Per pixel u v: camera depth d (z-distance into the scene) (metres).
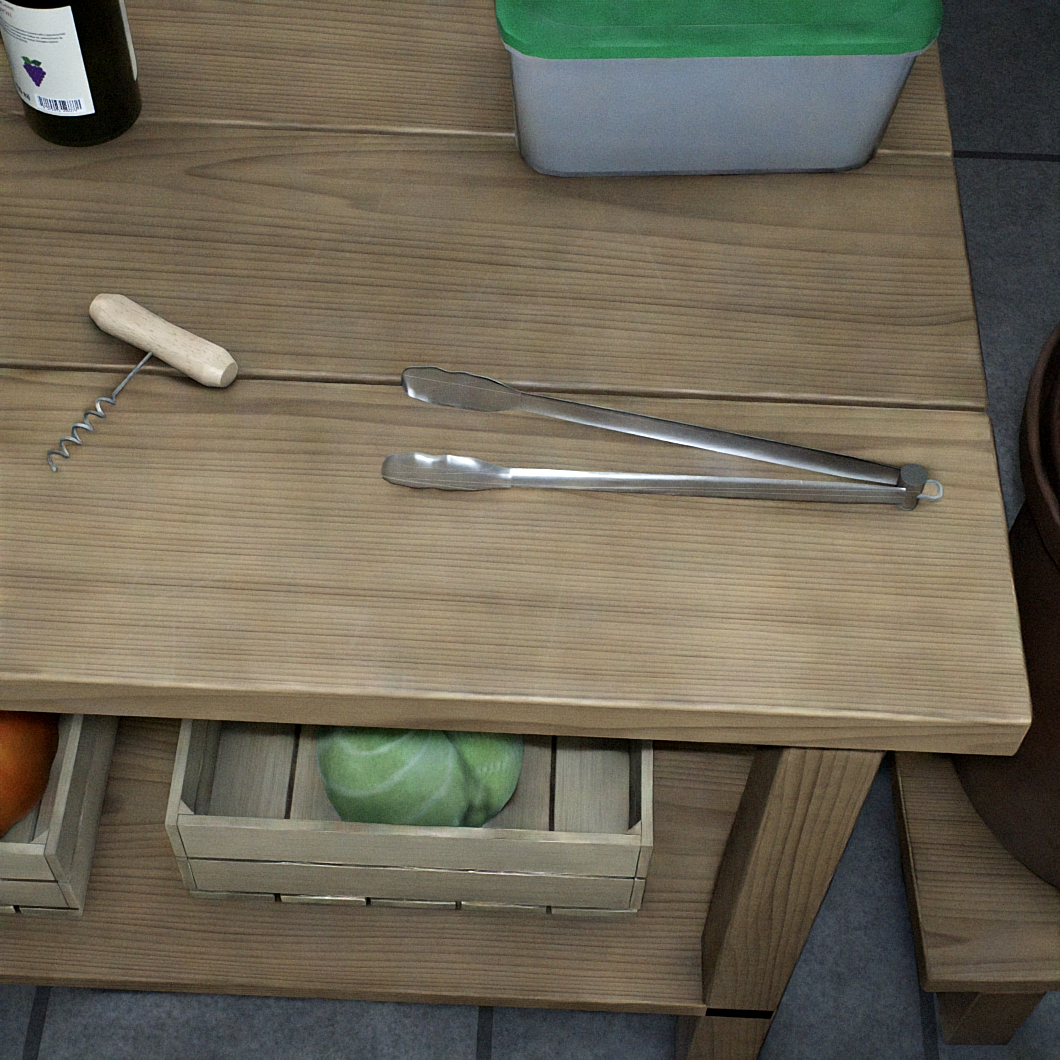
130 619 0.929
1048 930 1.485
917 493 0.967
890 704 0.910
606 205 1.108
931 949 1.474
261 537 0.960
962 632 0.936
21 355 1.029
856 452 1.002
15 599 0.934
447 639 0.926
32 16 1.038
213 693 0.913
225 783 1.472
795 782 1.060
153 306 1.052
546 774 1.483
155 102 1.152
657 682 0.914
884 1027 1.607
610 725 0.925
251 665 0.915
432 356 1.035
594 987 1.392
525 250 1.085
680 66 1.183
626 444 1.002
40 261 1.071
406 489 0.980
